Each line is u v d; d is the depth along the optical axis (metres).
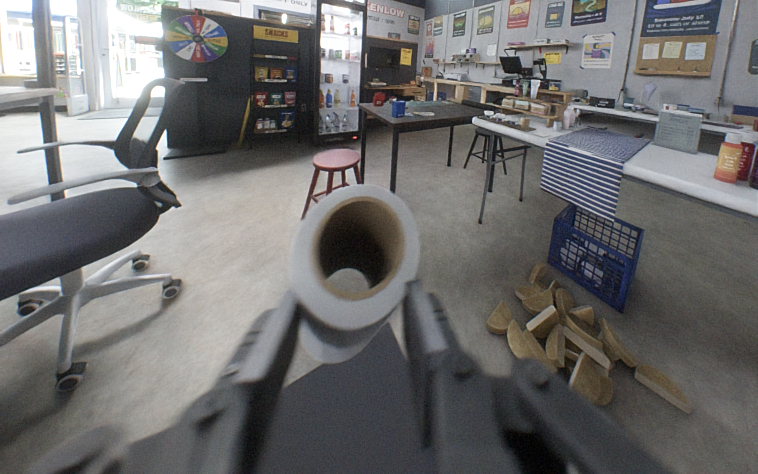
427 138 3.210
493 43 4.586
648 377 0.686
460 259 1.166
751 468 0.501
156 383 0.612
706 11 2.236
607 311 0.927
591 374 0.664
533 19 3.859
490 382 0.054
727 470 0.502
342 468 0.137
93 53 3.287
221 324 0.787
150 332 0.734
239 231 1.239
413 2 6.498
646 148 1.022
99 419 0.524
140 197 0.842
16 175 1.517
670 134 1.055
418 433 0.155
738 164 0.674
